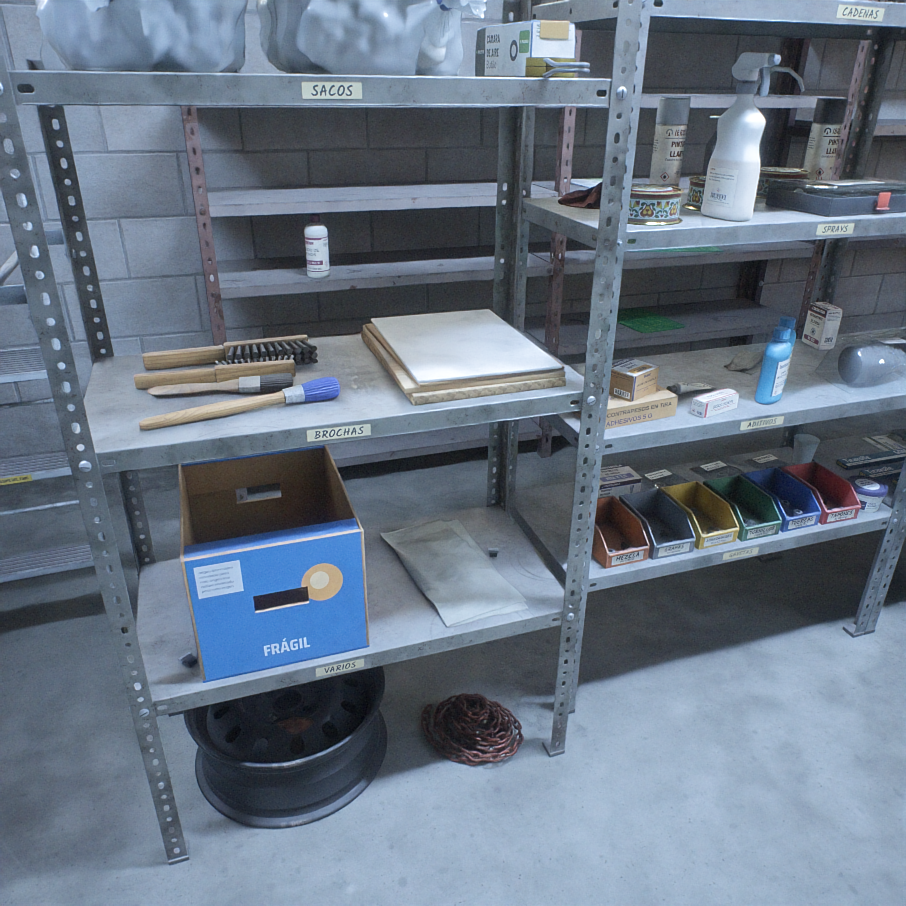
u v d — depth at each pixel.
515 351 1.322
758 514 1.810
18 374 1.770
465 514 1.781
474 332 1.417
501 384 1.239
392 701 1.782
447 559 1.603
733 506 1.733
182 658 1.318
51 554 1.904
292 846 1.444
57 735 1.677
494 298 1.587
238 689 1.287
